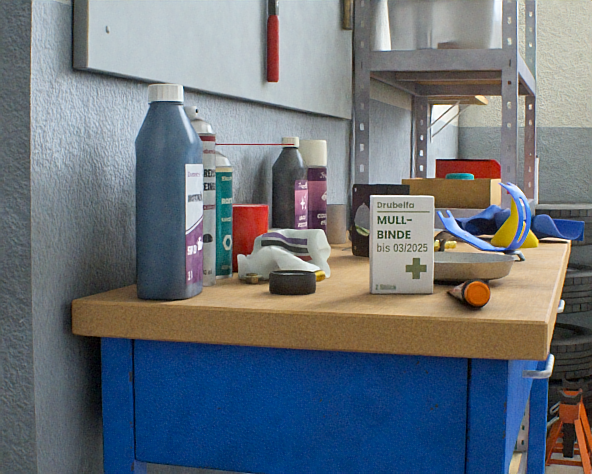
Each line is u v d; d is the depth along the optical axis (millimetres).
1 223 1064
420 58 2385
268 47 1722
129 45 1219
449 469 1042
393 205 1171
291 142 1749
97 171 1195
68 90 1121
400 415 1053
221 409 1109
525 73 2660
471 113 4430
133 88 1282
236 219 1409
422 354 1009
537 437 2245
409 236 1174
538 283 1292
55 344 1109
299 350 1080
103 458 1152
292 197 1731
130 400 1136
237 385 1102
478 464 1028
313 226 1847
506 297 1152
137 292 1123
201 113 1510
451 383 1036
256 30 1681
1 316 1072
